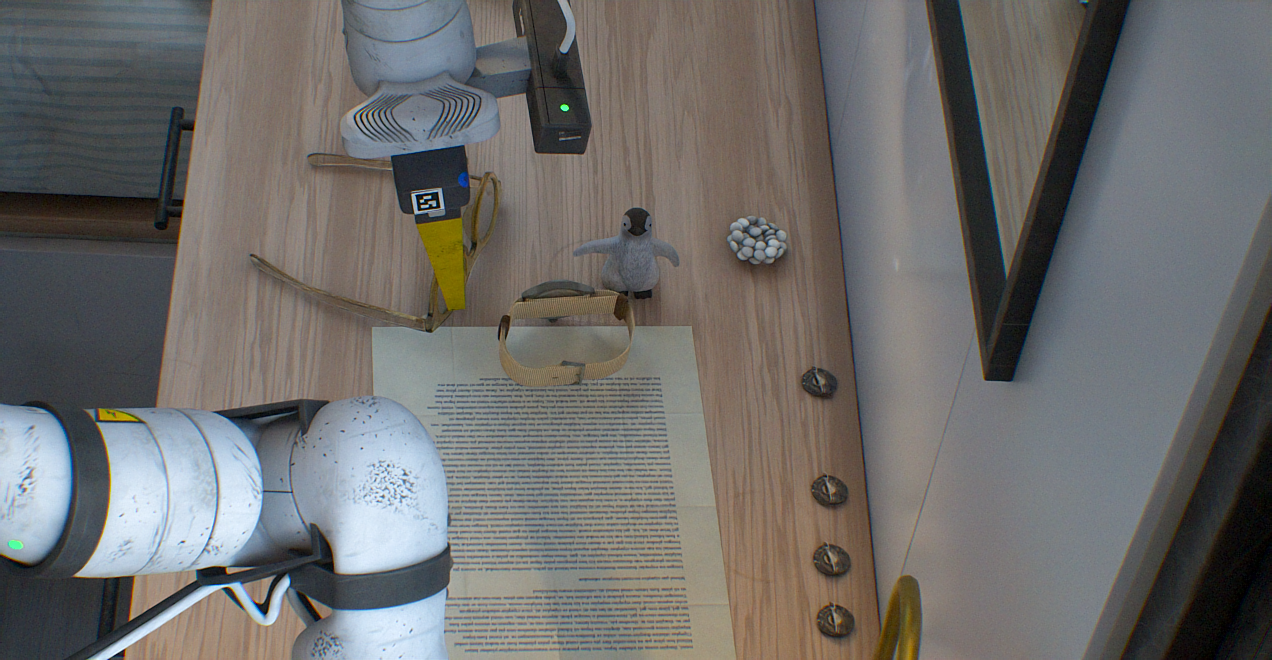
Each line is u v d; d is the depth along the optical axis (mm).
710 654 1478
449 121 1418
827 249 1709
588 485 1556
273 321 1626
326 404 1106
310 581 1090
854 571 1528
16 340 2371
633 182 1737
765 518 1550
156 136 2200
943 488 1346
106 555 999
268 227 1681
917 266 1448
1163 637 985
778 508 1556
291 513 1089
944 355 1361
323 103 1766
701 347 1640
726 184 1743
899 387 1484
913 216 1466
